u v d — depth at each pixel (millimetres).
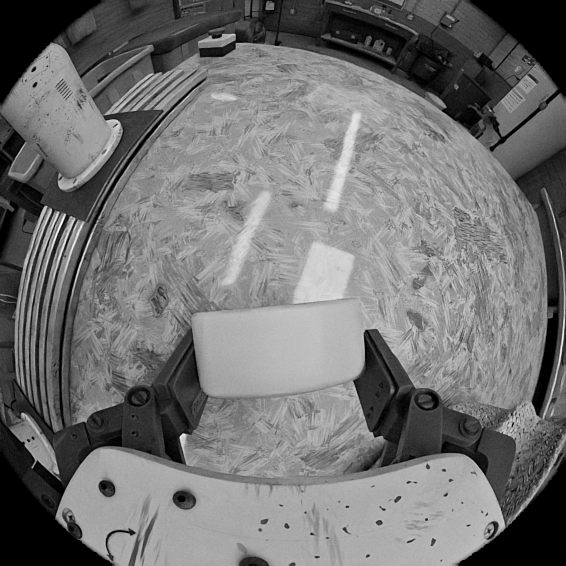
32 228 889
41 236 151
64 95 55
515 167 690
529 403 84
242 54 295
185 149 232
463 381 221
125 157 179
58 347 146
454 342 229
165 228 213
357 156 257
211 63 280
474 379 224
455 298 239
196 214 219
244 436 186
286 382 67
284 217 229
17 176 225
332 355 72
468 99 1057
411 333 223
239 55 293
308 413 197
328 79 294
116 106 196
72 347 172
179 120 241
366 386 79
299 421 195
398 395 56
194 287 207
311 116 263
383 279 230
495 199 302
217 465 174
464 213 270
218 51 270
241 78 271
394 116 292
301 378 68
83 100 87
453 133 322
